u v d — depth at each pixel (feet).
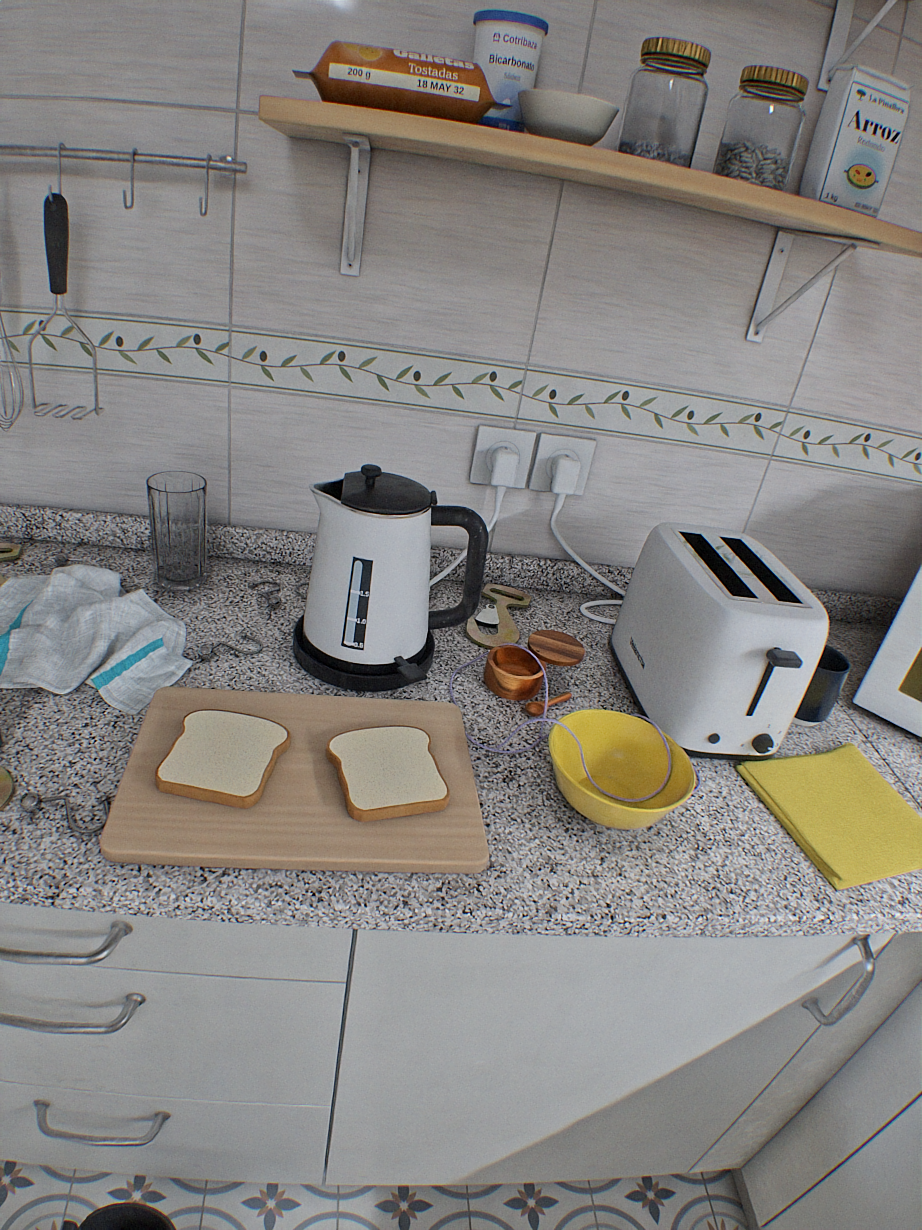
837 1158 2.880
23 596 2.919
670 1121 3.124
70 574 2.910
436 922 1.965
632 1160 3.362
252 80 2.501
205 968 2.245
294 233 2.807
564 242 2.882
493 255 2.896
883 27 2.441
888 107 2.303
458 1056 2.633
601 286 2.982
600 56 2.518
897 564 3.801
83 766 2.197
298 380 3.121
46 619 2.679
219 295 2.913
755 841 2.341
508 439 3.288
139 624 2.710
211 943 2.174
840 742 2.901
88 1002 2.333
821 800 2.537
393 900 1.954
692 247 2.910
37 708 2.386
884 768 2.786
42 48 2.364
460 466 3.374
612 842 2.254
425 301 2.979
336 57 2.020
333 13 2.398
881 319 3.094
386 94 2.094
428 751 2.354
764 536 3.665
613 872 2.149
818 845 2.323
